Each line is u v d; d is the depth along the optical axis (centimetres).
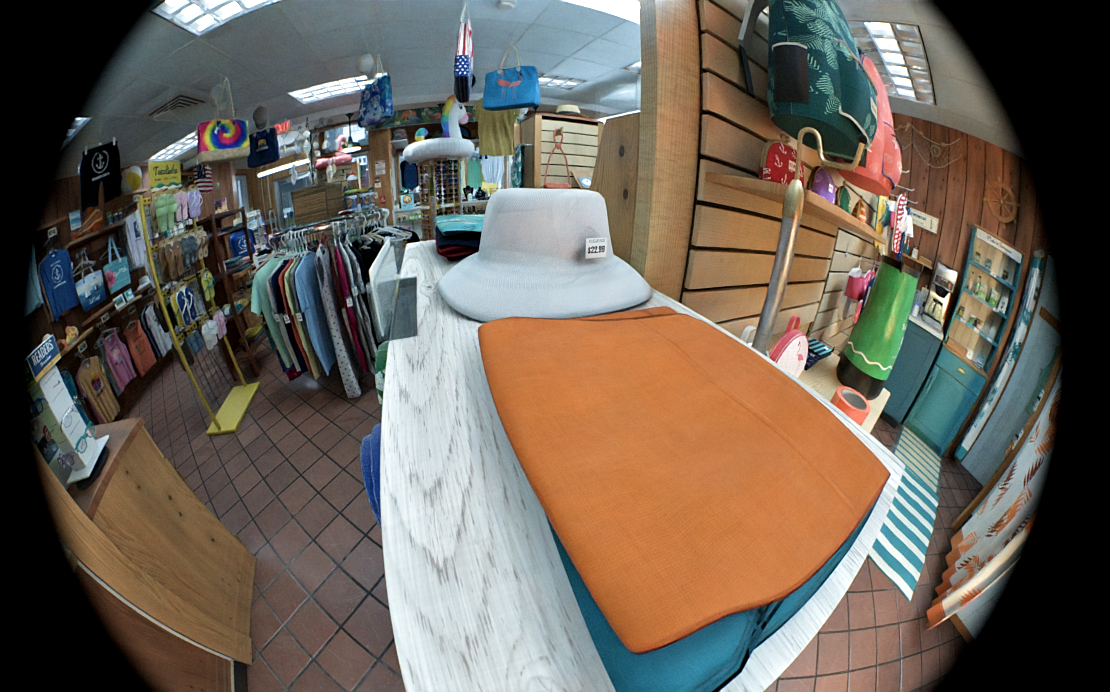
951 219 81.4
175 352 106.5
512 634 8.4
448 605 9.2
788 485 11.3
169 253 85.2
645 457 13.2
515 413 15.9
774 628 6.5
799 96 22.9
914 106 65.8
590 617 7.8
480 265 34.8
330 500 120.4
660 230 43.9
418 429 18.1
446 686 6.2
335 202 173.0
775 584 7.2
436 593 9.6
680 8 25.4
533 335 22.8
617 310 34.5
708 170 39.3
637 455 13.2
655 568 8.2
